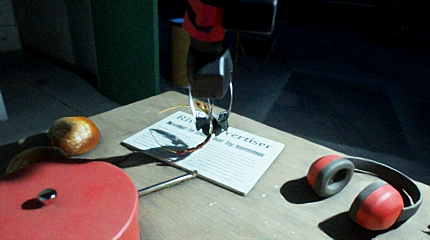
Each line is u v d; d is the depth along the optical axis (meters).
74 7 2.932
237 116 0.795
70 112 2.430
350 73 3.965
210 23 0.316
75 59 3.255
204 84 0.380
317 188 0.483
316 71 3.952
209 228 0.438
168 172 0.556
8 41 3.950
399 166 1.965
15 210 0.328
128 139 0.641
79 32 3.020
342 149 2.129
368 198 0.420
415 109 2.916
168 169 0.564
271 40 4.595
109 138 0.655
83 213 0.331
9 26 3.902
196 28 0.319
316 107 2.816
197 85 0.382
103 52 2.547
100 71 2.682
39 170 0.398
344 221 0.464
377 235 0.441
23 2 3.658
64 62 3.423
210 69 0.367
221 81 0.373
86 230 0.311
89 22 2.843
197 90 0.392
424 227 0.460
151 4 1.955
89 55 3.036
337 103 2.941
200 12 0.312
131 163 0.575
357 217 0.427
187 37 2.859
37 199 0.346
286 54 4.766
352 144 2.204
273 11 0.303
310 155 0.637
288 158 0.622
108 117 0.748
